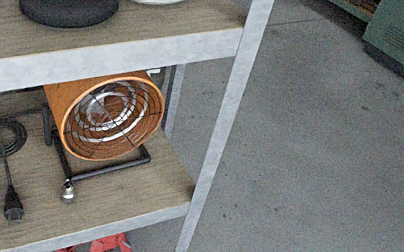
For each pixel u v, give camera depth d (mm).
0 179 766
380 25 2092
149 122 772
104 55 449
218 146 644
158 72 1269
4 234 669
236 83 554
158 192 758
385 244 1236
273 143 1609
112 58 456
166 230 1259
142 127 785
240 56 521
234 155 1545
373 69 2122
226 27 490
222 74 2008
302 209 1343
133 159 826
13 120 898
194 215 779
